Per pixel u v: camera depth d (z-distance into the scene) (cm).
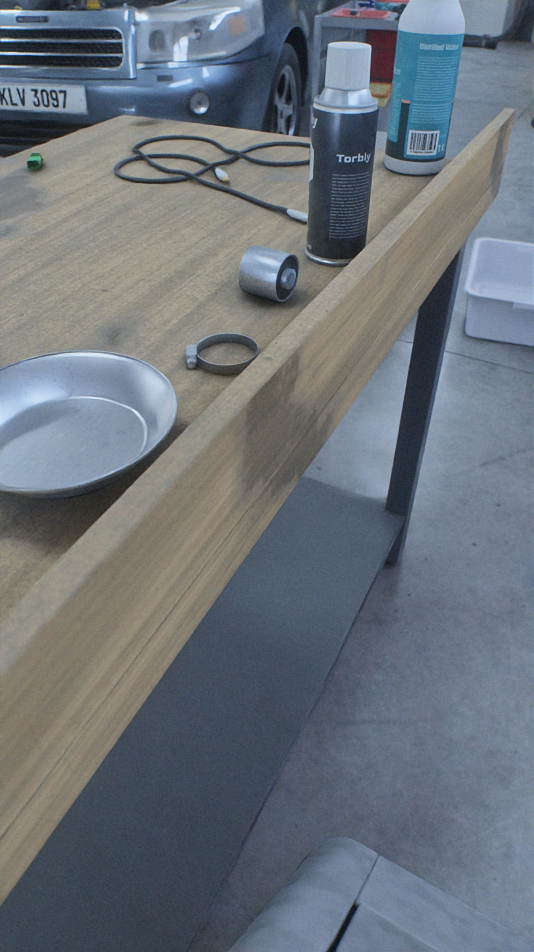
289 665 110.6
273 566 127.1
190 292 63.3
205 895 83.9
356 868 41.0
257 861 102.4
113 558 27.8
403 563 150.0
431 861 102.3
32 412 46.1
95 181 89.4
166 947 79.3
